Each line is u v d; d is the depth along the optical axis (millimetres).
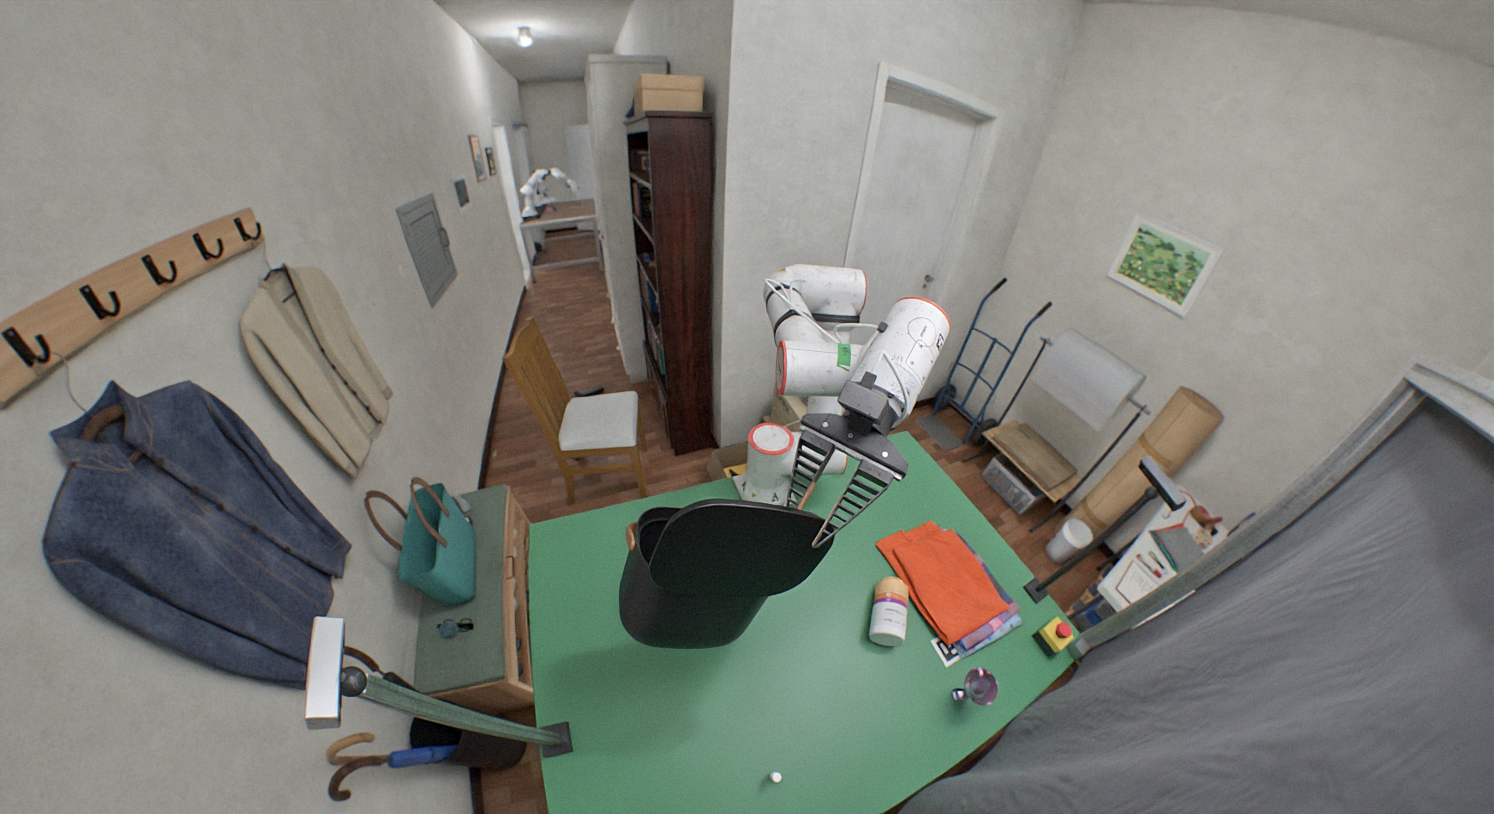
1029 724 549
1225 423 1200
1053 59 1309
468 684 914
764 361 2002
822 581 880
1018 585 875
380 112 1082
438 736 854
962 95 1337
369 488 984
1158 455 1376
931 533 980
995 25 1129
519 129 4741
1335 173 515
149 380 281
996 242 2093
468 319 2256
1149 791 176
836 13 980
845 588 869
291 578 533
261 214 548
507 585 1253
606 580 836
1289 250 780
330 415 789
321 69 655
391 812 549
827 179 1448
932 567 884
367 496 840
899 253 2005
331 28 637
